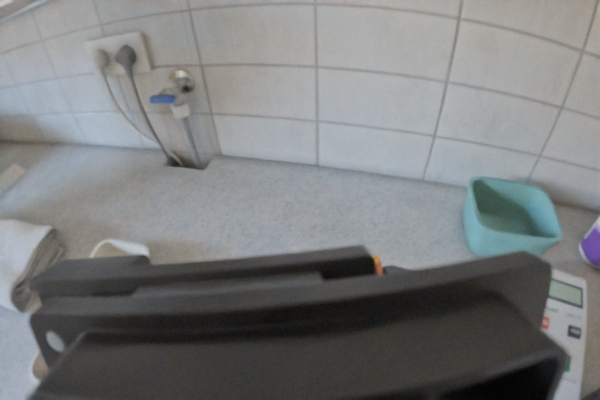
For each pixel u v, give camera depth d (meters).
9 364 0.351
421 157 0.539
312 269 0.067
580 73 0.337
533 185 0.454
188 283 0.067
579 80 0.344
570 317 0.317
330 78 0.479
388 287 0.051
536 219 0.458
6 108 0.718
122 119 0.649
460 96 0.437
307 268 0.067
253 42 0.463
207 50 0.489
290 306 0.050
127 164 0.665
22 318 0.408
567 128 0.405
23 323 0.402
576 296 0.331
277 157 0.626
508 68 0.380
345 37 0.424
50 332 0.051
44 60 0.565
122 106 0.621
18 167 0.714
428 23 0.375
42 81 0.613
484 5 0.330
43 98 0.655
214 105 0.570
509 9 0.320
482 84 0.412
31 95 0.656
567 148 0.428
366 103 0.494
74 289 0.067
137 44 0.492
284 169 0.615
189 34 0.473
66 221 0.556
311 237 0.501
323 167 0.613
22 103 0.686
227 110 0.572
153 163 0.659
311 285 0.056
